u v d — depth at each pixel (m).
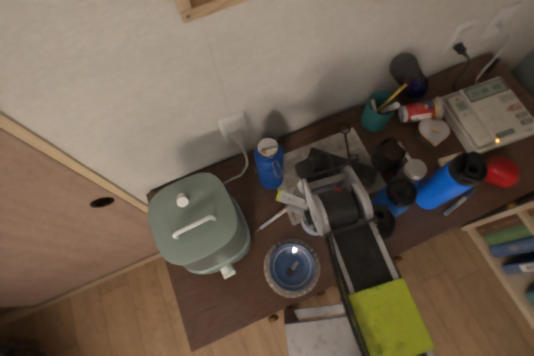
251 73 0.664
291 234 0.862
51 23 0.412
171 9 0.463
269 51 0.628
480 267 1.548
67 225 0.961
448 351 1.423
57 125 0.569
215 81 0.640
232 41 0.566
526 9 0.920
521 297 1.427
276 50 0.634
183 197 0.610
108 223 1.070
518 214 1.239
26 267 1.111
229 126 0.795
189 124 0.733
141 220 1.167
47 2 0.388
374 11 0.653
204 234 0.621
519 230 1.300
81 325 1.539
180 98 0.641
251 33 0.567
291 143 0.966
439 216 0.861
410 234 0.847
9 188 0.696
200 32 0.520
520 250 1.325
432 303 1.499
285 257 0.831
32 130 0.556
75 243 1.103
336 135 0.968
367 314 0.348
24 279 1.202
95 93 0.541
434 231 0.846
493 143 0.895
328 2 0.578
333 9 0.599
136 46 0.494
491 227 1.440
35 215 0.837
